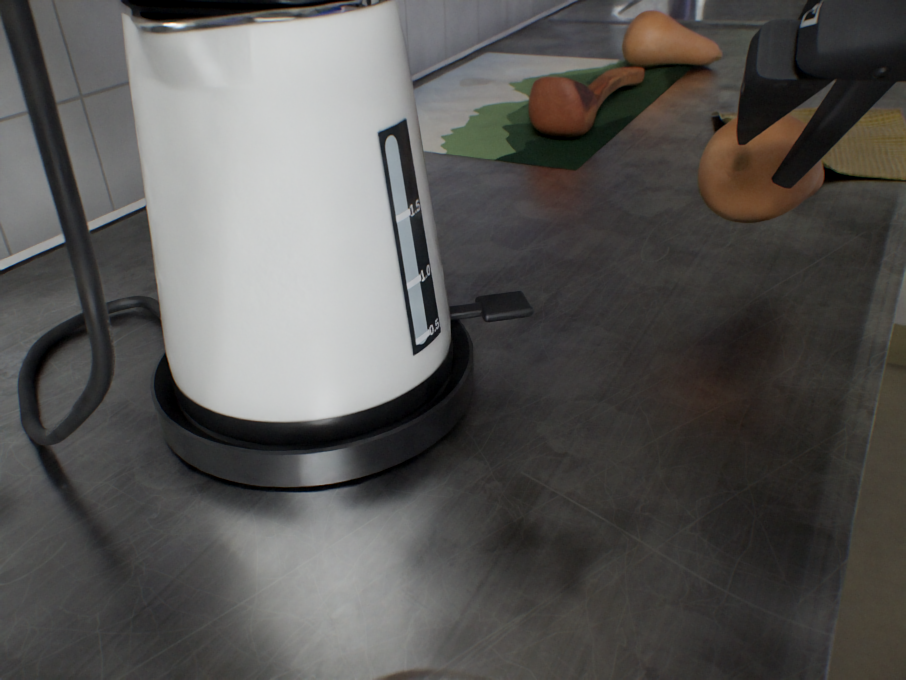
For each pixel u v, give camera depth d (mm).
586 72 1071
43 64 237
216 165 339
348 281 369
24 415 450
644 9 1500
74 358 518
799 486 388
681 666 308
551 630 324
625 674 306
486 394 463
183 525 384
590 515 377
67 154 255
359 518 382
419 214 390
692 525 369
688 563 350
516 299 472
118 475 418
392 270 381
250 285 362
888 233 615
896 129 779
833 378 461
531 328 524
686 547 358
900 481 1723
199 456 409
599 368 480
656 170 756
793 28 343
